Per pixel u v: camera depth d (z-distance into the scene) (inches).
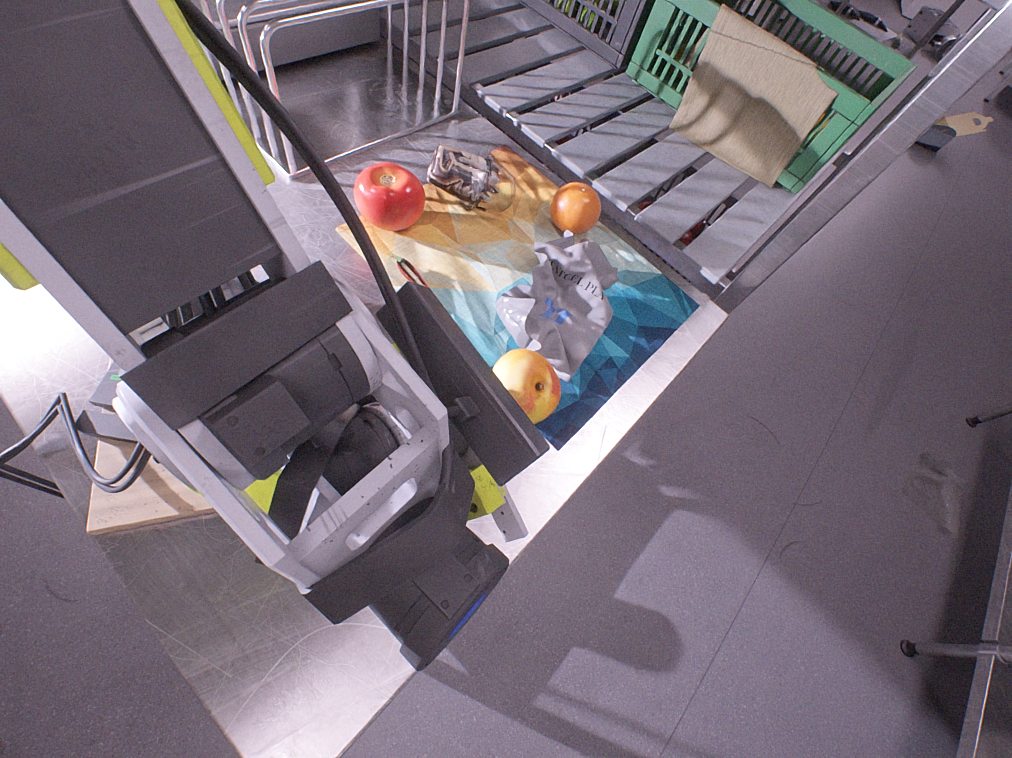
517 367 16.10
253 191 5.31
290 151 20.58
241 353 5.22
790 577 54.82
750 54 27.22
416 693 41.57
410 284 9.76
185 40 4.60
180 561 13.46
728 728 45.47
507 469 9.10
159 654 38.92
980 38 13.47
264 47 16.66
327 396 6.17
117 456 14.04
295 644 13.09
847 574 56.62
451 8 33.45
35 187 4.11
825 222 19.49
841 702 48.94
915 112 15.49
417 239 21.57
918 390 76.05
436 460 7.63
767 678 48.60
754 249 85.06
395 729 39.95
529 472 17.17
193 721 37.29
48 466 13.89
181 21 4.55
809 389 70.64
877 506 62.65
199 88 4.75
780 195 30.46
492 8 34.82
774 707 47.32
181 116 4.76
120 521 13.22
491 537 15.73
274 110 7.33
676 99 31.90
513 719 42.15
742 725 45.86
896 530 61.39
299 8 24.13
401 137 25.00
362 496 6.41
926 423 72.65
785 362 72.37
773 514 58.55
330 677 12.89
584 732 42.81
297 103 24.12
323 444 7.89
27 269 4.13
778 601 53.05
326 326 5.90
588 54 34.40
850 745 46.98
